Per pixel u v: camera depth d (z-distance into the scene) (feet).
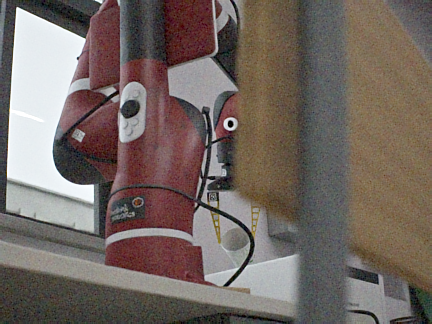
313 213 0.910
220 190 6.232
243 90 0.977
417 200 1.535
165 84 4.112
